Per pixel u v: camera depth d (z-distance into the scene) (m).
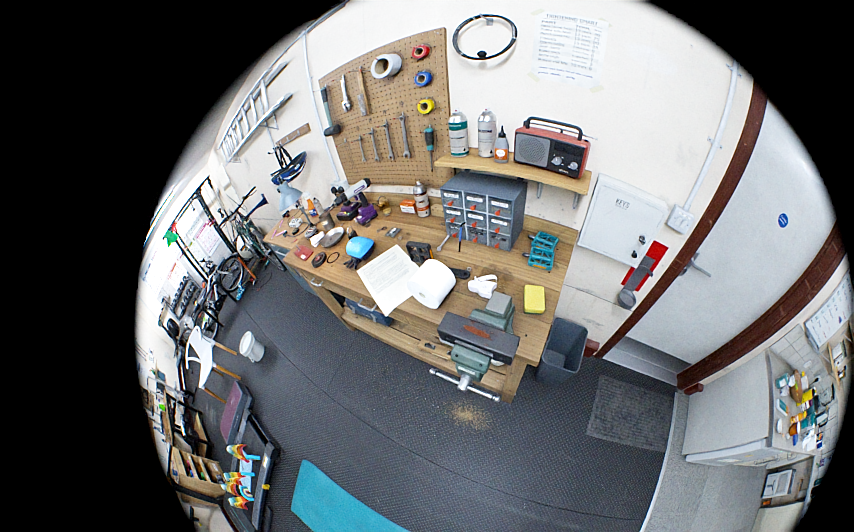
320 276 0.860
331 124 0.622
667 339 1.309
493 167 0.612
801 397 0.418
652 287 0.938
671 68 0.170
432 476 1.265
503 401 1.512
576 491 1.215
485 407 1.492
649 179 0.559
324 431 1.338
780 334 0.573
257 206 1.364
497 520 1.134
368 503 1.126
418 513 1.133
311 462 1.204
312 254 0.938
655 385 1.540
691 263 0.775
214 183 1.242
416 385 1.550
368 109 0.574
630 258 0.795
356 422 1.399
